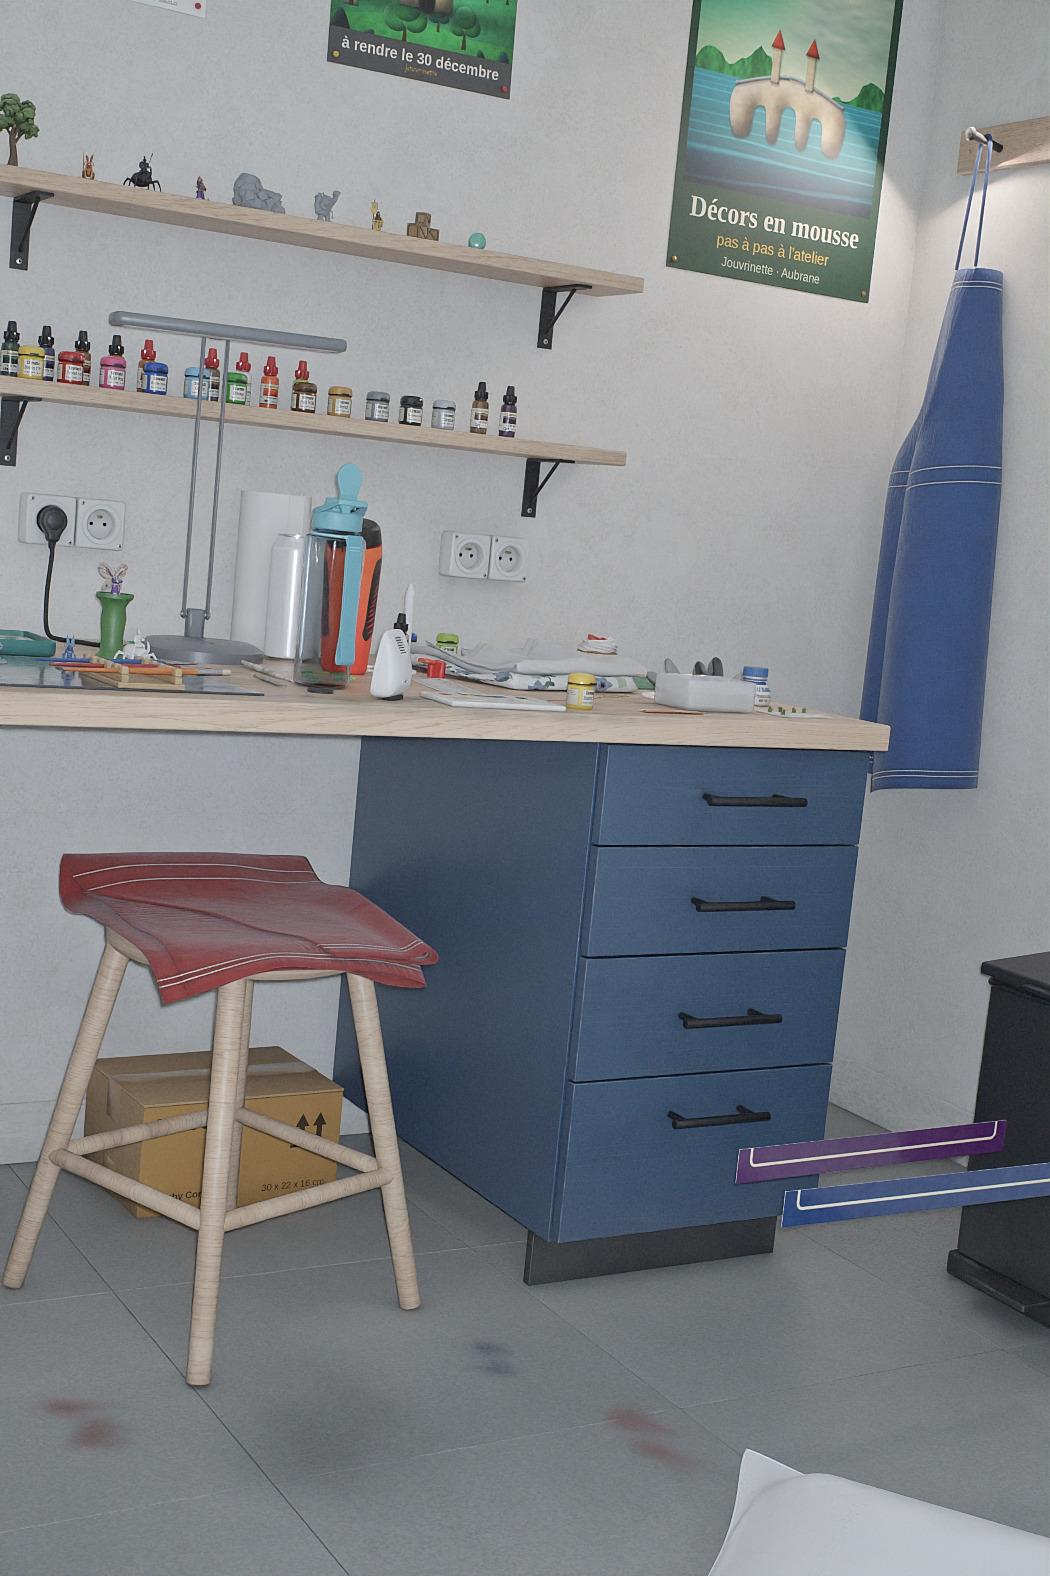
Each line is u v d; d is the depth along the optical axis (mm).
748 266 3172
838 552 3365
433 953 2265
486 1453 2057
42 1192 2338
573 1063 2419
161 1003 2865
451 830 2696
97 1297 2356
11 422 2612
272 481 2818
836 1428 2196
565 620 3108
